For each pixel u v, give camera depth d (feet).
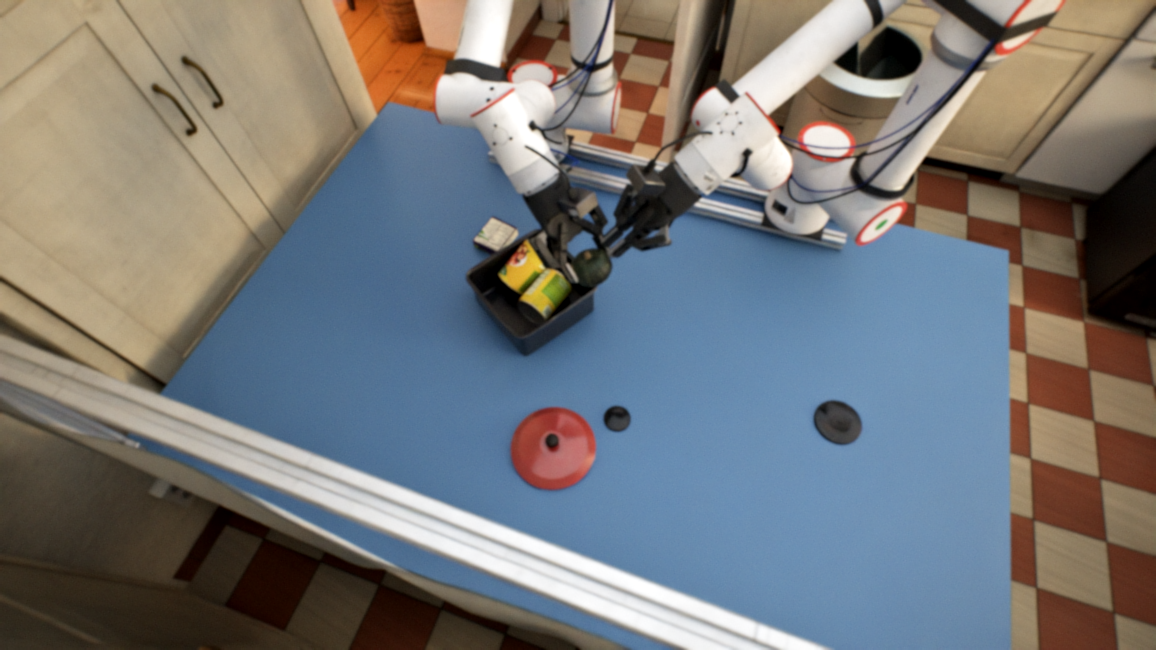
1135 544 5.723
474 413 3.902
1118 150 6.999
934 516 3.511
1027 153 7.467
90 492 4.445
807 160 3.968
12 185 3.141
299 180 5.208
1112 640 5.313
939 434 3.768
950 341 4.108
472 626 5.470
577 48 3.972
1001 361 4.022
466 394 3.973
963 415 3.830
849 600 3.289
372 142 5.235
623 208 3.223
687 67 7.577
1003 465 3.659
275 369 4.097
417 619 5.508
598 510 3.566
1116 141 6.920
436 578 3.389
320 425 3.880
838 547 3.433
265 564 5.782
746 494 3.598
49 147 3.259
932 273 4.403
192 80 3.963
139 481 4.845
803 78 3.111
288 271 4.527
